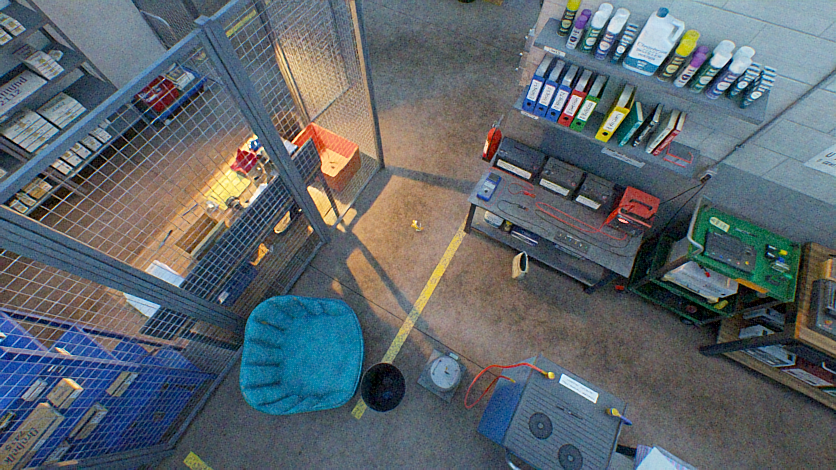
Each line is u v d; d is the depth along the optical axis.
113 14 3.601
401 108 4.135
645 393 2.813
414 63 4.451
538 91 2.283
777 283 2.231
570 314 3.087
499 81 4.294
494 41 4.601
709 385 2.830
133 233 3.494
